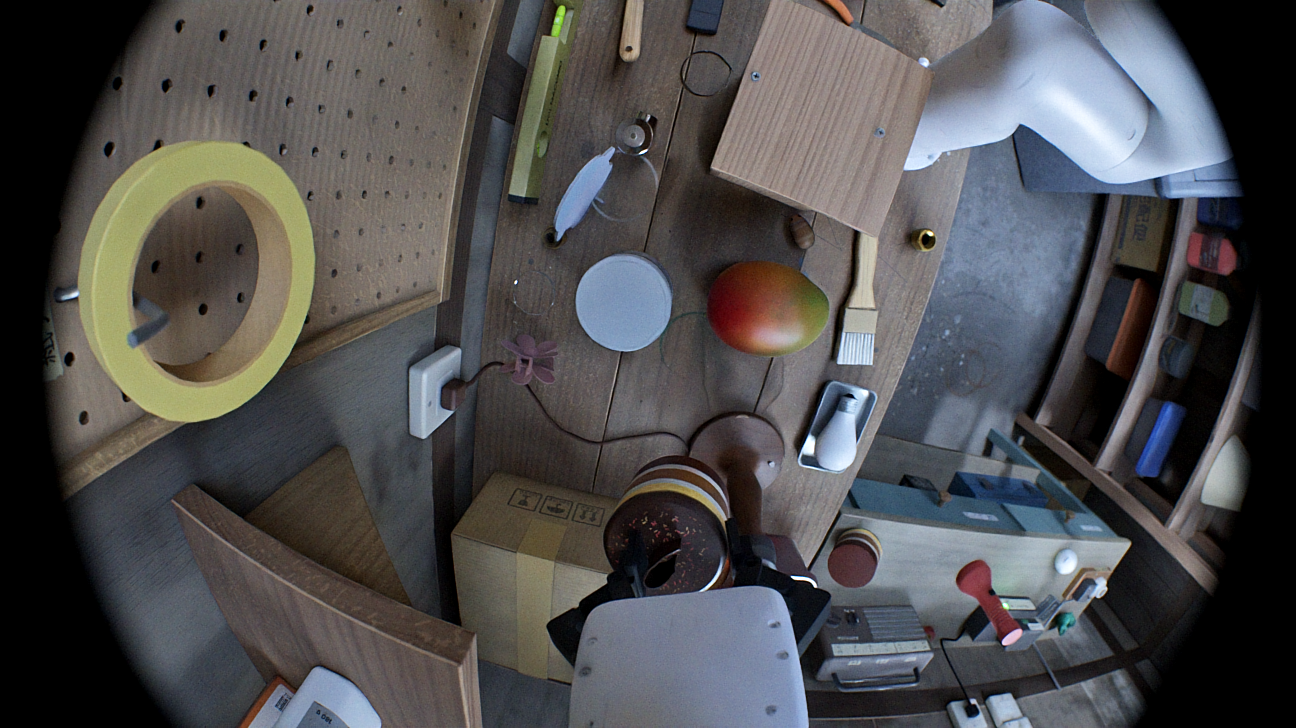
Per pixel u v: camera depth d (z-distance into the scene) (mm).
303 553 205
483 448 649
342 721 143
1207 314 653
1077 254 1208
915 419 1465
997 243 1243
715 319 482
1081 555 720
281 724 121
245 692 183
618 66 471
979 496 1030
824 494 628
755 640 157
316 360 273
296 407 257
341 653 155
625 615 186
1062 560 684
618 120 492
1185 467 787
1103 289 1132
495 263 558
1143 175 185
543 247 547
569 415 618
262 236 140
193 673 137
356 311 267
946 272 1295
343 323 255
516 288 567
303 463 271
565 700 619
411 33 225
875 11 418
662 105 483
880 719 643
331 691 151
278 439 241
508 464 654
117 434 93
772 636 158
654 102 482
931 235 475
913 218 496
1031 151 1050
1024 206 1189
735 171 335
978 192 1200
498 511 570
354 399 331
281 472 246
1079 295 1253
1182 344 746
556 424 620
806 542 659
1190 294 724
